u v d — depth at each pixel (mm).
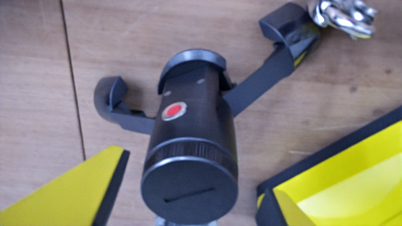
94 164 82
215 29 185
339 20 147
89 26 187
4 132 230
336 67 196
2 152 240
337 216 203
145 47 193
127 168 245
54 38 192
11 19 187
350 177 200
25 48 196
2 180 255
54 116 221
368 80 200
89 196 70
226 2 177
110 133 228
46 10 183
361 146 208
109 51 195
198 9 180
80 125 227
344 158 211
